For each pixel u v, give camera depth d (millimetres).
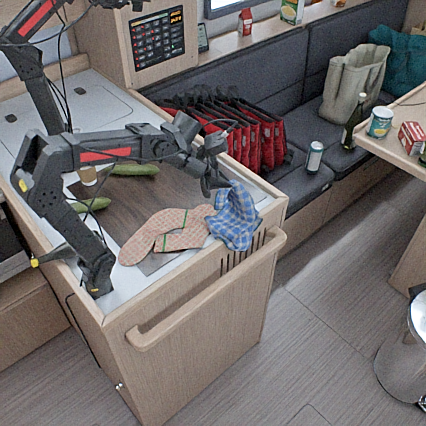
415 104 1858
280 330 1851
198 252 1011
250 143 1558
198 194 1182
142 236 1065
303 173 1921
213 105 1441
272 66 2041
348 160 2004
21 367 1733
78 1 1481
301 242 2181
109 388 1673
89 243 815
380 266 2096
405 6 2631
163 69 1681
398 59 2271
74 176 1250
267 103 2173
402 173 2611
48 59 1709
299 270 2083
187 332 1205
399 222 2311
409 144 1578
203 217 1106
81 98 1577
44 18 930
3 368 1685
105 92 1607
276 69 2073
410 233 2251
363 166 2173
